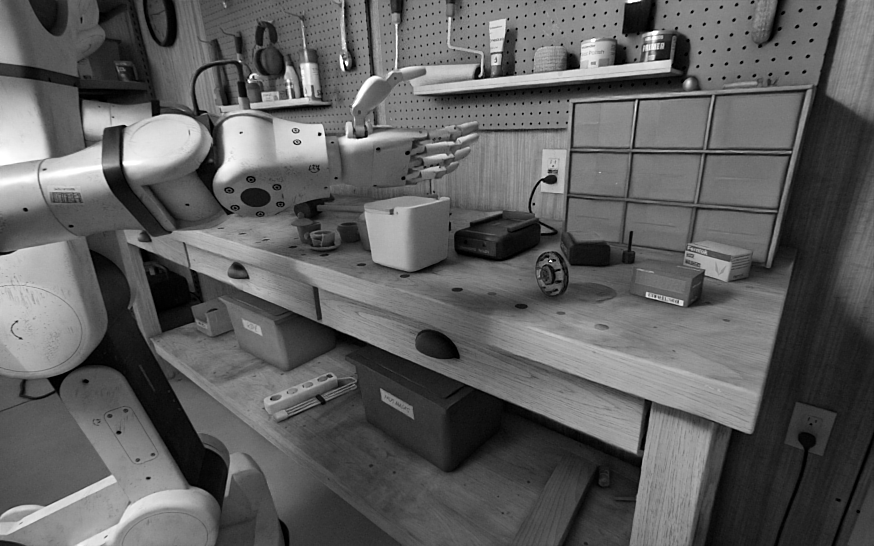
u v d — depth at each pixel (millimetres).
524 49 1115
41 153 558
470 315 639
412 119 1413
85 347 608
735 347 512
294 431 1396
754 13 818
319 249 942
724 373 461
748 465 1075
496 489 1152
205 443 881
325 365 1781
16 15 497
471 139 545
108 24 2829
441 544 1005
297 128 468
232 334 2076
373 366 1287
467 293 699
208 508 760
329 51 1568
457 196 1415
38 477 1572
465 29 1204
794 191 873
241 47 1888
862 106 780
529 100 1145
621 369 511
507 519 1064
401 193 1572
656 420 549
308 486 1499
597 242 801
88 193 408
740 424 445
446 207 813
